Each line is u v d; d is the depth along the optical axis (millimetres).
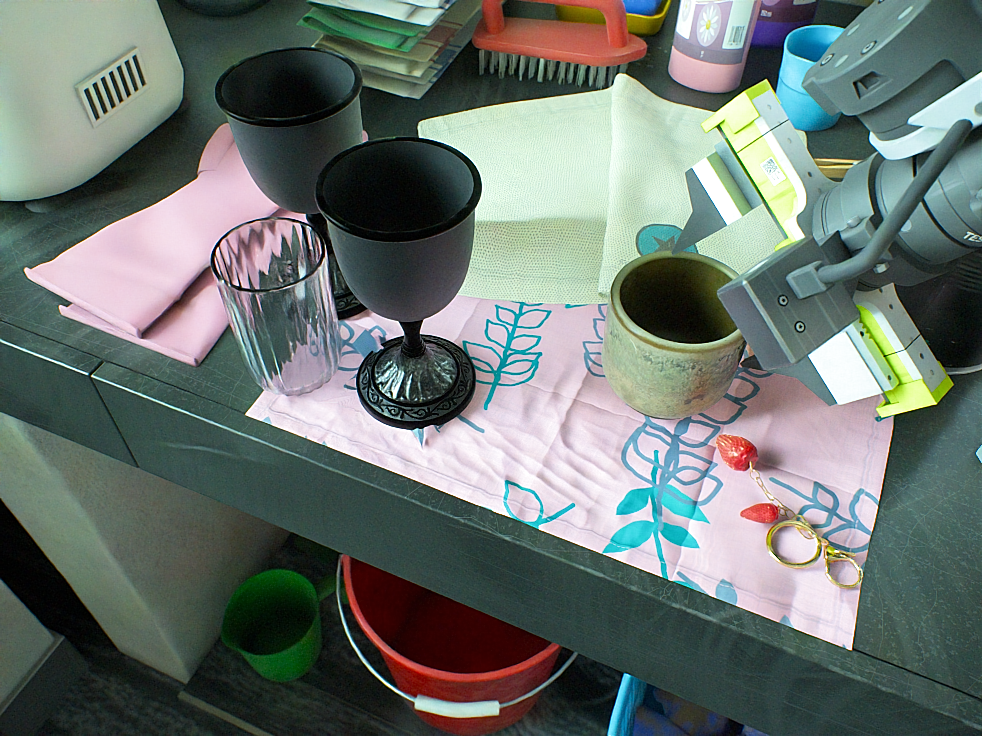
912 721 441
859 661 441
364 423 538
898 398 449
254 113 541
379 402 537
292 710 1180
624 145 712
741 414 545
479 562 521
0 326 592
